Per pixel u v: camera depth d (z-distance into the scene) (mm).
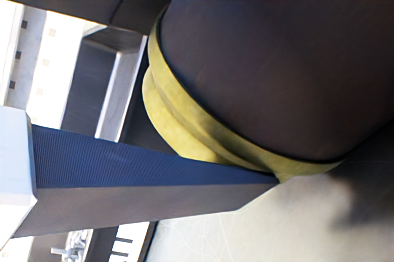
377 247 115
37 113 555
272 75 91
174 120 117
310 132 98
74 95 361
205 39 98
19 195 68
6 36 482
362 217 121
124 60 342
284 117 96
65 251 331
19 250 590
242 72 94
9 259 589
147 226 239
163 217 111
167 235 229
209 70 99
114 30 282
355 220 123
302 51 85
